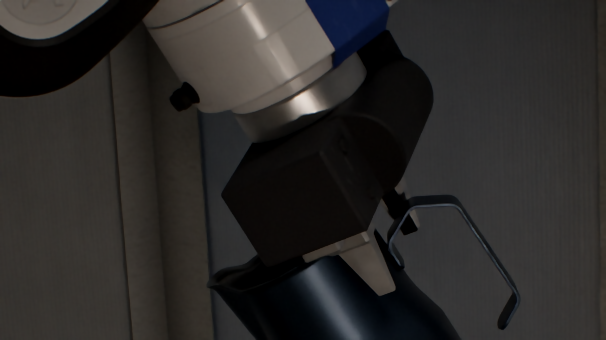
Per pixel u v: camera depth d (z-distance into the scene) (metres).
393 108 0.715
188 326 1.550
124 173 1.514
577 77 1.101
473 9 1.165
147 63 1.506
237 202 0.703
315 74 0.708
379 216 1.301
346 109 0.708
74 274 1.504
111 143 1.502
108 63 1.483
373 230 0.736
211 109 0.715
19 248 1.462
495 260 0.779
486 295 1.223
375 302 0.764
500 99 1.164
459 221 1.228
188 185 1.497
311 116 0.713
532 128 1.146
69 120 1.469
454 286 1.249
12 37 0.629
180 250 1.531
